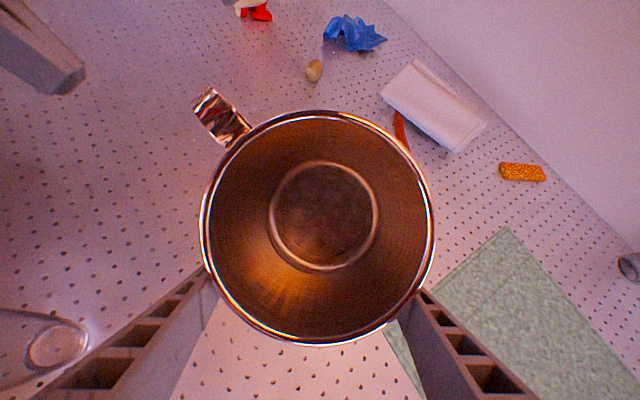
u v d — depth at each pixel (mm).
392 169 114
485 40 669
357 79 658
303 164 181
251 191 137
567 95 578
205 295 94
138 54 543
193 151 469
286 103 570
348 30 713
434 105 571
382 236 165
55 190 390
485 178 595
